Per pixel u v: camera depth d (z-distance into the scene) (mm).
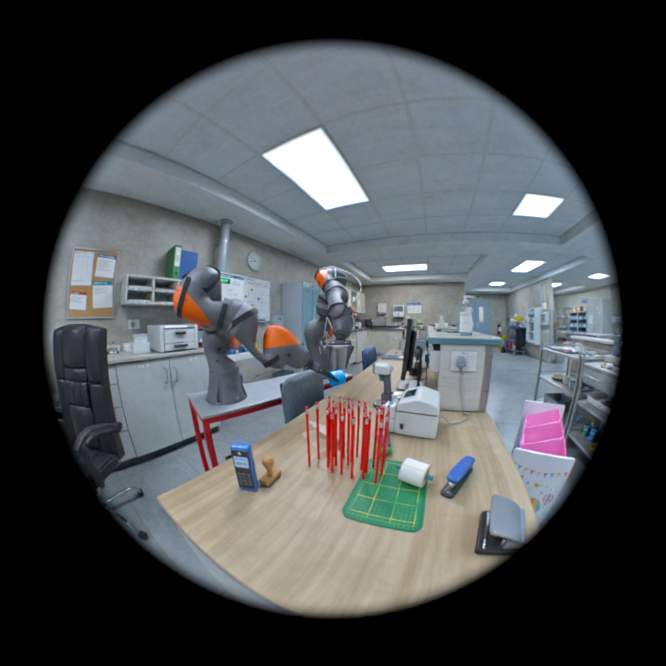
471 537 218
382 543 256
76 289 894
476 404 773
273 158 1386
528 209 1617
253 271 2916
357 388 1223
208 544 215
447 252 3303
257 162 1412
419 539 251
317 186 1859
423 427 626
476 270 4280
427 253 3473
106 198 978
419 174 1555
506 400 2314
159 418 1263
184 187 1366
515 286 6072
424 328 6385
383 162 1454
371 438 662
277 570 194
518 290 6034
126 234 1279
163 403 1315
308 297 3490
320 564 215
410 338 1000
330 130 1110
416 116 896
